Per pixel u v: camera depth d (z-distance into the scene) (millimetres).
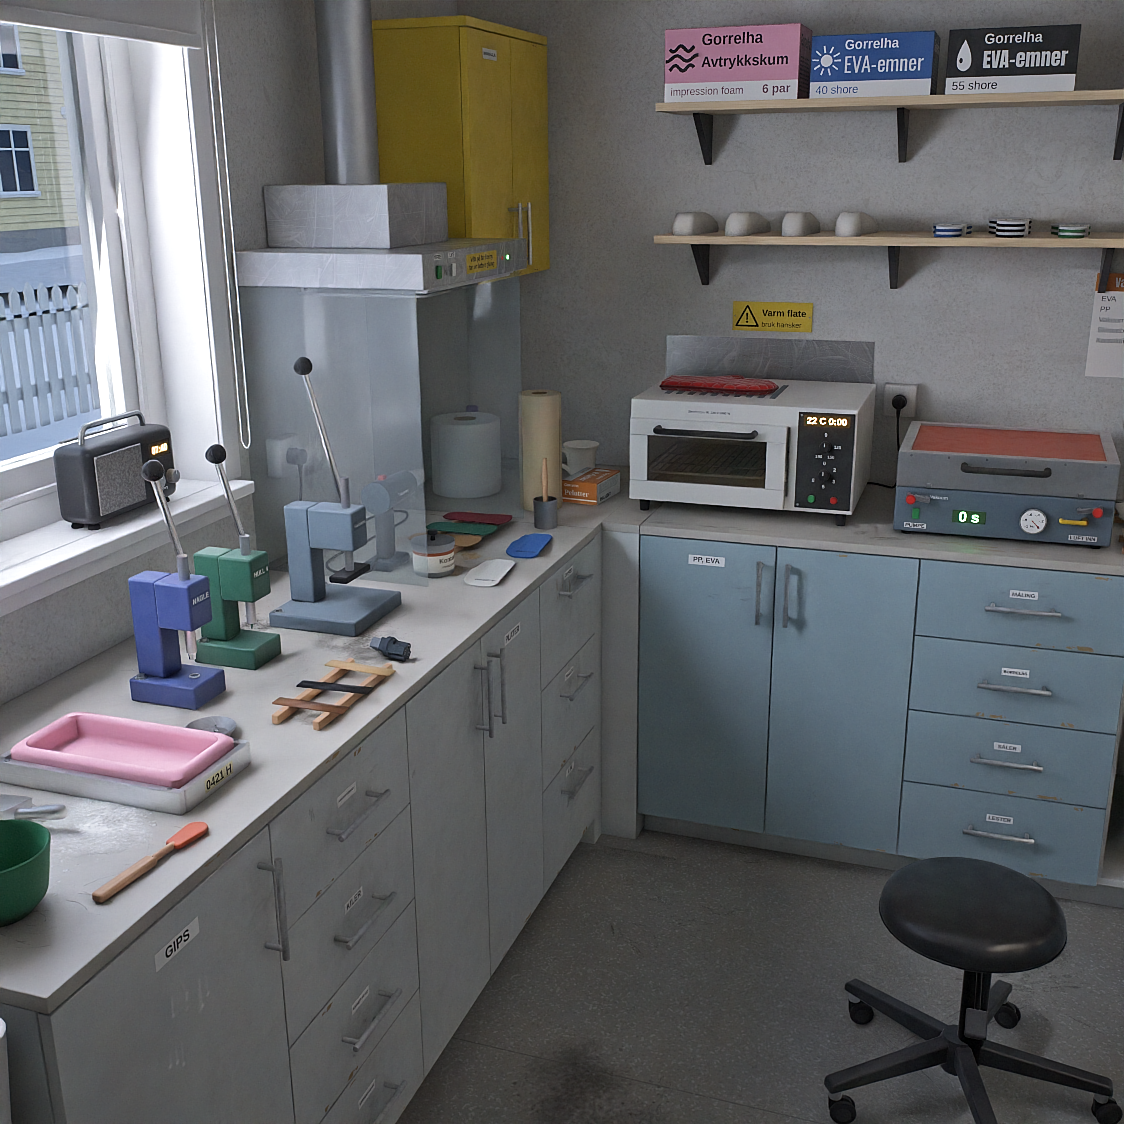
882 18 3167
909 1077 2491
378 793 2030
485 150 3098
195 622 2051
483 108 3063
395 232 2649
